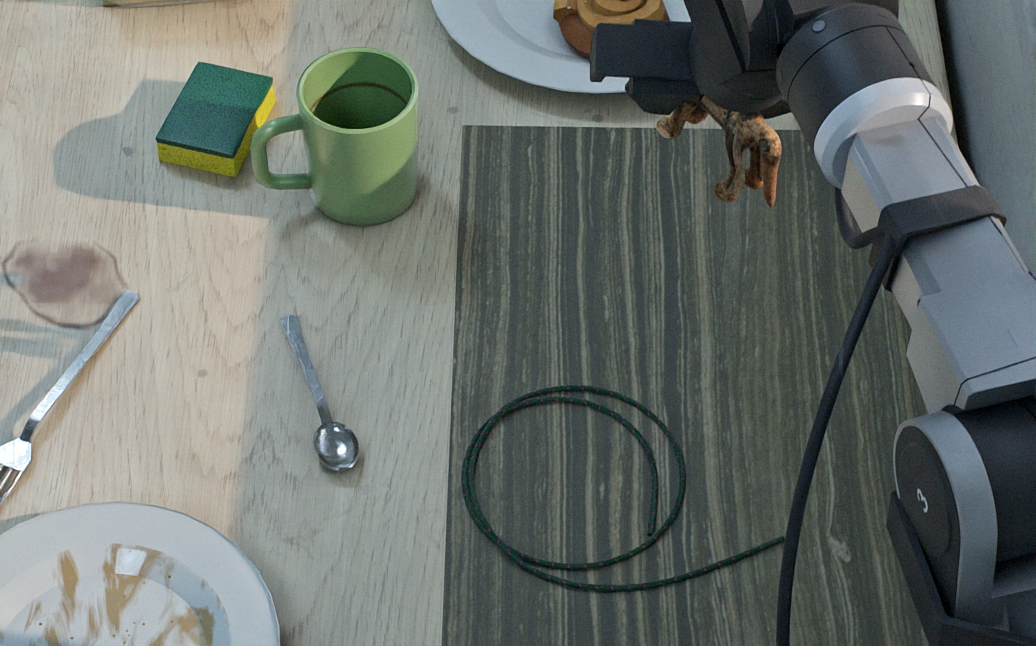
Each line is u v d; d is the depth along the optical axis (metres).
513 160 1.479
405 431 1.333
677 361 1.368
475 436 1.325
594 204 1.453
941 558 0.796
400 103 1.433
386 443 1.327
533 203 1.454
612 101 1.517
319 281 1.409
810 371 1.364
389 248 1.428
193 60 1.540
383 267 1.418
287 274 1.413
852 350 0.831
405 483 1.308
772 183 1.137
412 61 1.541
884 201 0.846
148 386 1.354
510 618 1.247
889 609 1.252
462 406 1.344
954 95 1.580
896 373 1.363
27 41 1.552
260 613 1.228
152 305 1.396
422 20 1.568
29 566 1.251
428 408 1.344
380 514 1.293
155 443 1.326
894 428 1.336
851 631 1.243
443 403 1.347
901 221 0.825
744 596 1.257
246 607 1.232
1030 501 0.776
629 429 1.331
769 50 0.919
